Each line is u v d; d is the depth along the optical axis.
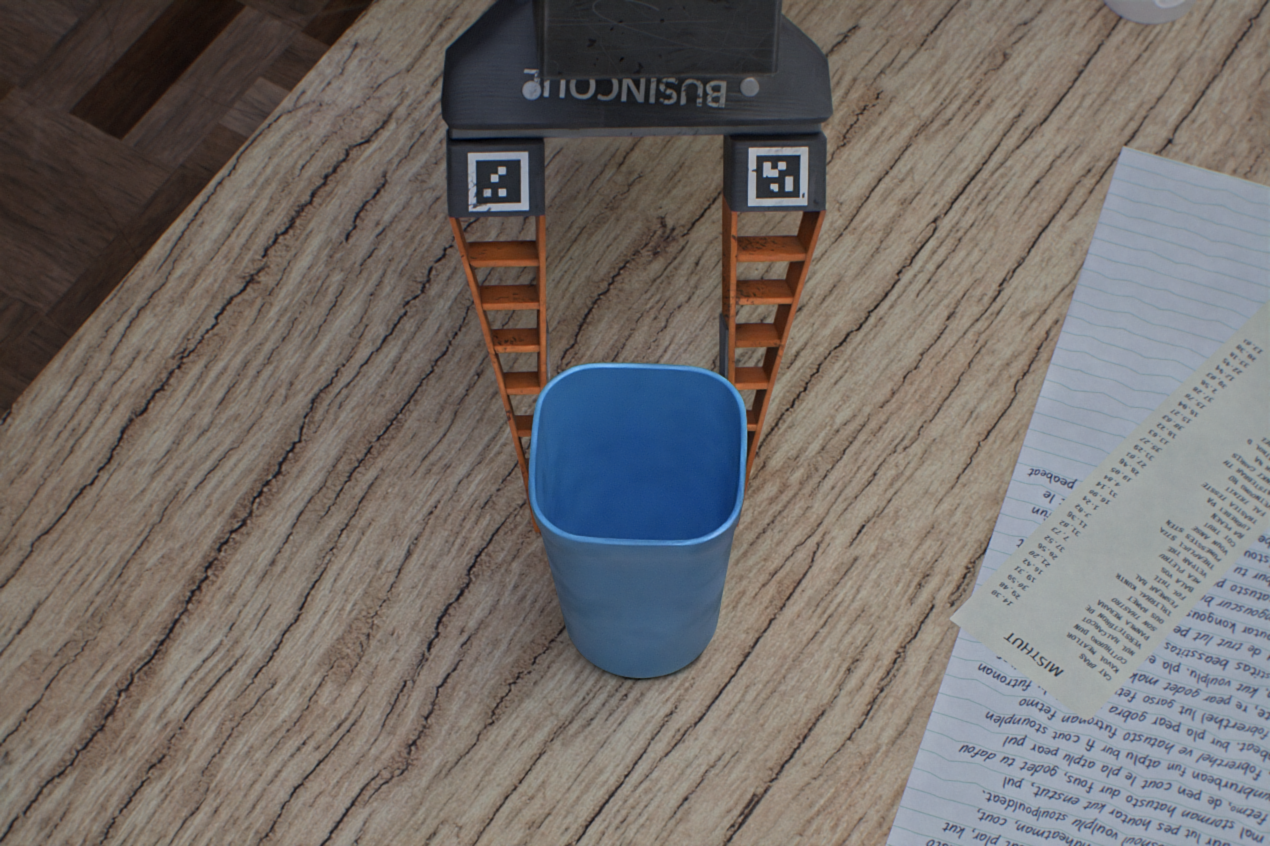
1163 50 1.121
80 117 1.113
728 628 1.000
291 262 1.077
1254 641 0.994
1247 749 0.974
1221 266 1.070
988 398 1.043
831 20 1.129
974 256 1.074
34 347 1.062
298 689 0.991
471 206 0.925
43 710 0.988
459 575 1.011
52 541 1.020
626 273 1.072
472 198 0.924
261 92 1.117
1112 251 1.073
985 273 1.070
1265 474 1.025
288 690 0.991
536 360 1.054
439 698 0.988
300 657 0.997
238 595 1.009
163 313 1.067
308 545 1.018
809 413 1.041
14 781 0.975
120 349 1.059
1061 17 1.129
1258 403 1.040
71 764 0.978
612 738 0.980
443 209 1.087
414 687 0.990
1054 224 1.080
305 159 1.100
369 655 0.997
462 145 0.920
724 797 0.969
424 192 1.091
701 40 0.835
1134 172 1.091
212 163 1.101
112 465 1.035
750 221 1.083
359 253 1.078
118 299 1.070
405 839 0.963
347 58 1.124
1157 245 1.075
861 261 1.073
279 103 1.115
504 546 1.017
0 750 0.981
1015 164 1.094
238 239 1.082
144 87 1.120
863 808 0.966
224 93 1.118
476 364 1.053
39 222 1.089
